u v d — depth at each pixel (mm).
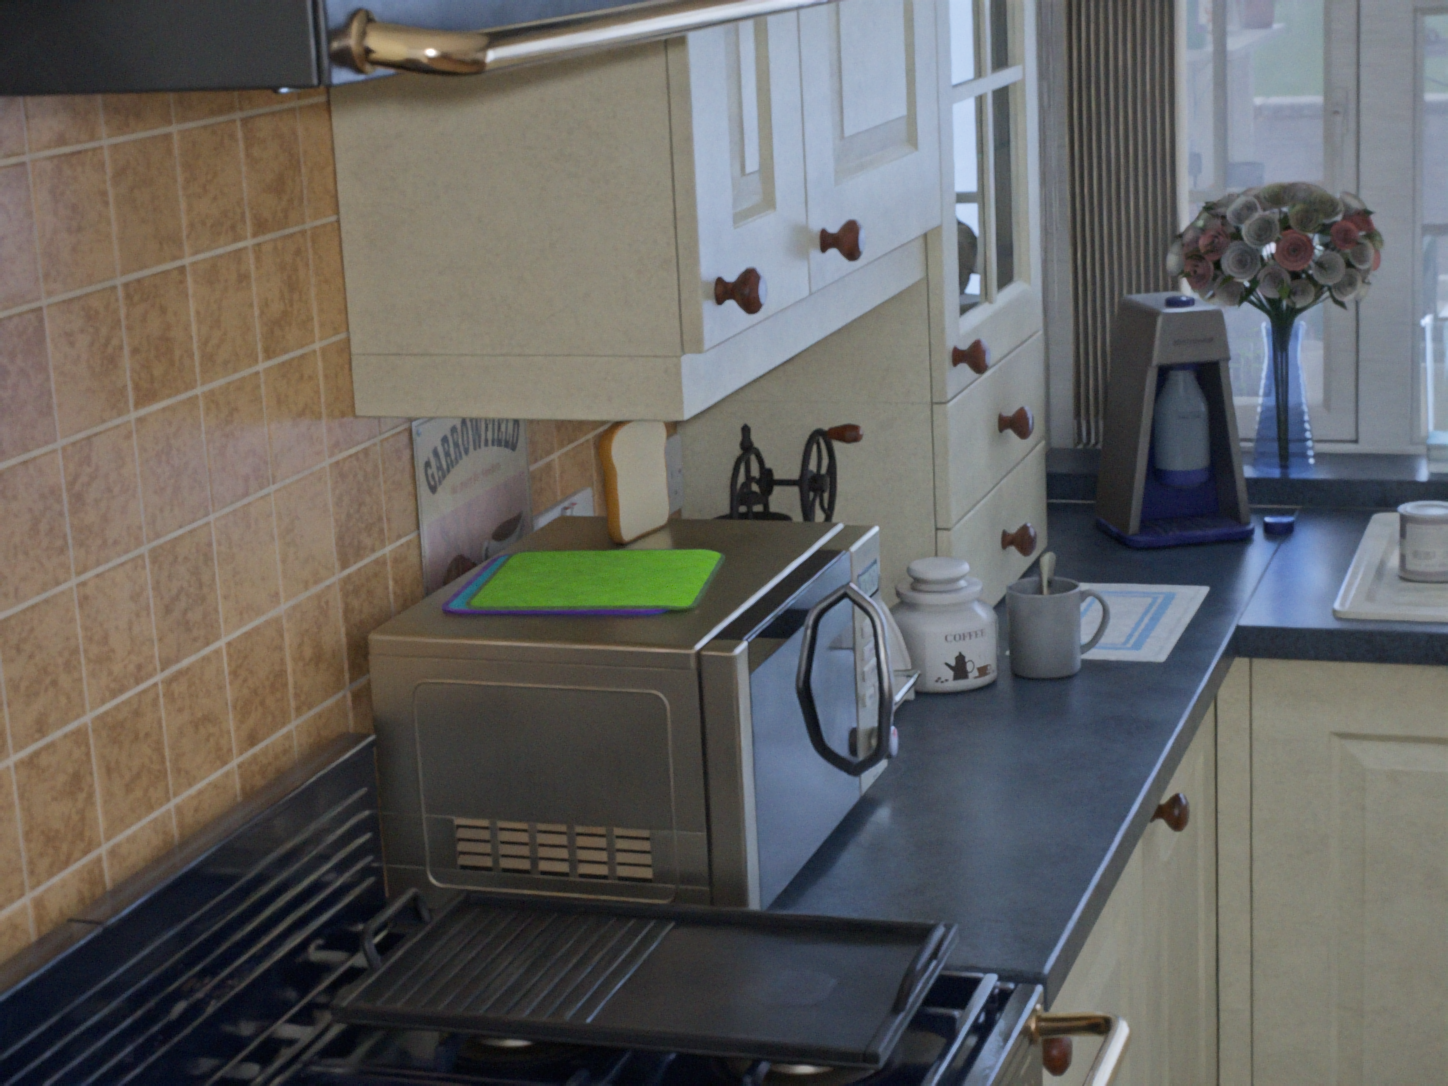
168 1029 2010
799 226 2485
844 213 2621
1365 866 3213
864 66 2673
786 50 2433
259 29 1215
